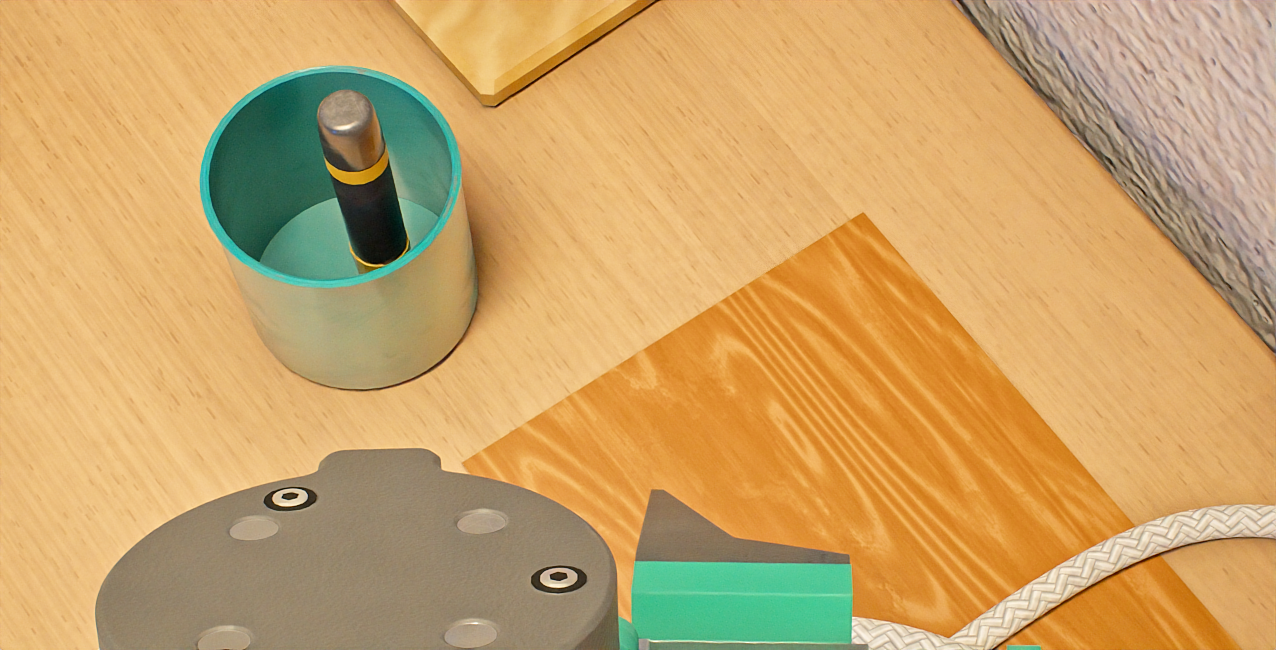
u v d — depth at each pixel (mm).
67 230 837
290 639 303
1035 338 822
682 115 854
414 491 337
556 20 852
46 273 831
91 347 821
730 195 842
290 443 808
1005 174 845
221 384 816
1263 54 749
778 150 848
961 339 821
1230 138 798
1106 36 829
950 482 802
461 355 820
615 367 817
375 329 768
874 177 844
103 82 859
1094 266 832
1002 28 894
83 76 860
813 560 459
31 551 794
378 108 778
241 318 825
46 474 804
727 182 844
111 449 808
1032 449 806
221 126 751
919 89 857
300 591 313
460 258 776
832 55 862
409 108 767
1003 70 860
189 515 332
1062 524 797
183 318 825
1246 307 860
